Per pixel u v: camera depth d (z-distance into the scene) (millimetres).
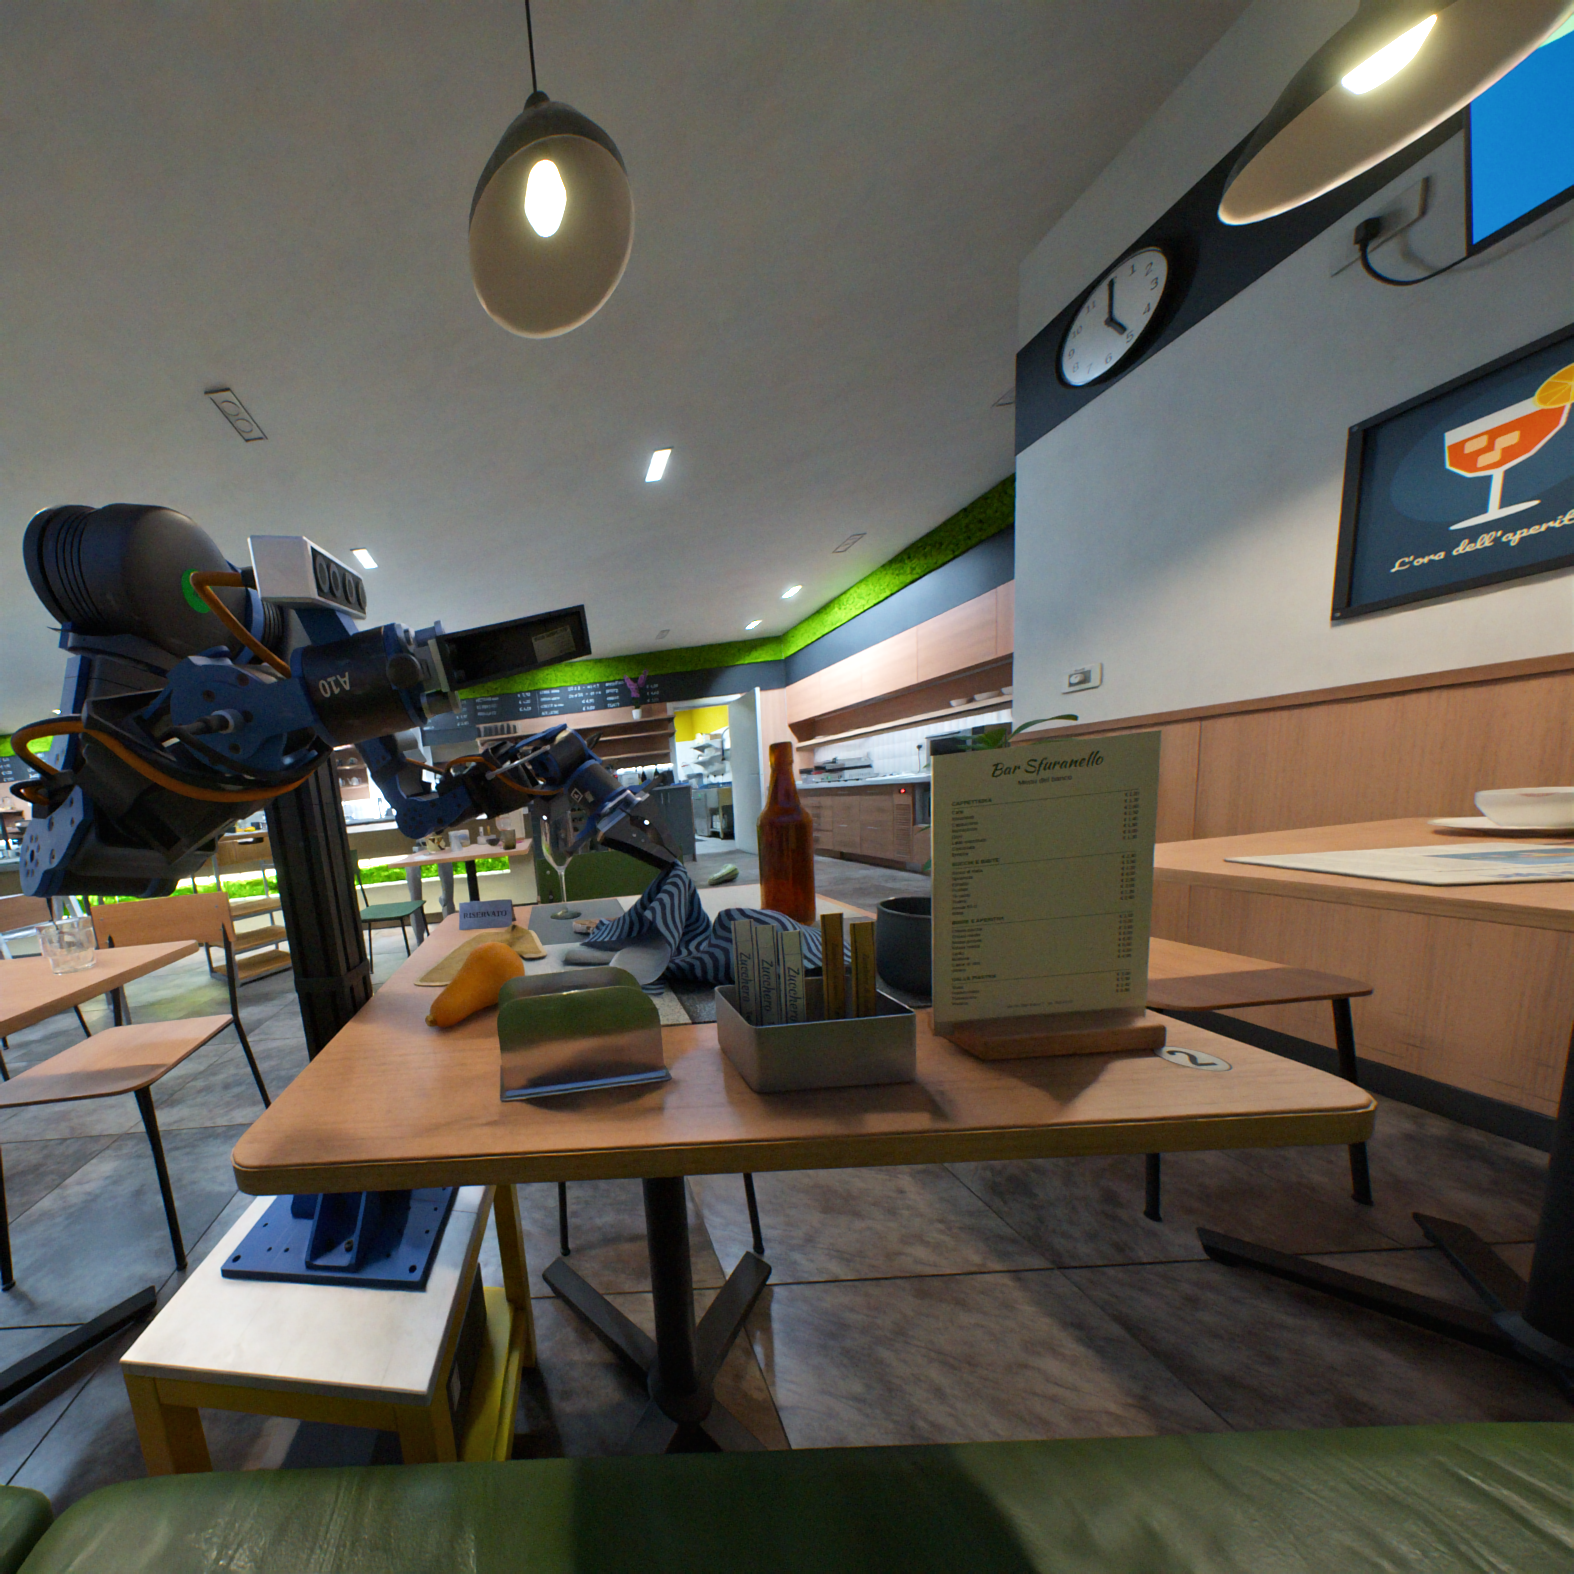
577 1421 713
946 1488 321
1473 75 651
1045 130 1369
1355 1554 276
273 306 1600
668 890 499
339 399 1977
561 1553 309
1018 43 1194
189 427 2030
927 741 3753
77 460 2135
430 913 4084
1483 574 961
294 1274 502
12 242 1359
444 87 1160
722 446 2507
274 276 1514
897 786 3991
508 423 2199
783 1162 275
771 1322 814
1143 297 1403
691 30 1116
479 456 2384
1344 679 1143
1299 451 1172
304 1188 299
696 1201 1068
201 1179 1313
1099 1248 873
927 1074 315
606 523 3096
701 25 1110
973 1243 908
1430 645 1030
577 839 540
